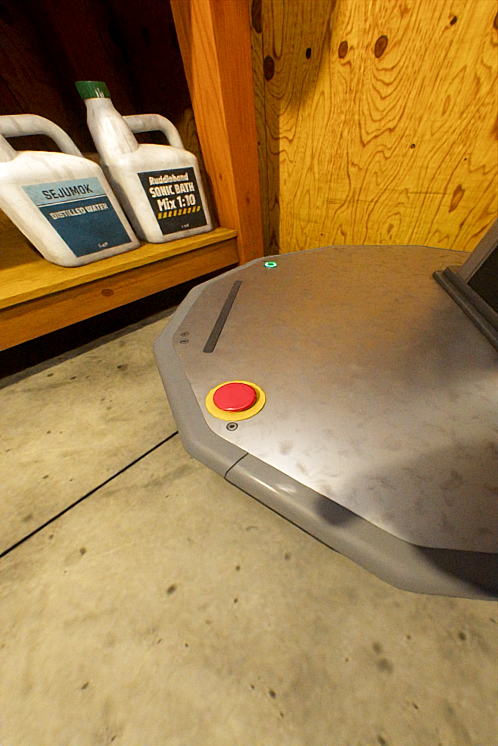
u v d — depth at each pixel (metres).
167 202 0.540
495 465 0.155
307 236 0.763
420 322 0.269
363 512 0.138
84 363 0.581
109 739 0.219
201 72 0.434
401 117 0.464
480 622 0.264
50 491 0.373
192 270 0.648
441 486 0.147
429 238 0.582
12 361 0.594
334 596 0.281
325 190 0.636
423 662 0.245
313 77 0.493
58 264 0.500
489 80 0.382
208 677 0.242
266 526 0.333
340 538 0.133
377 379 0.210
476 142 0.435
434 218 0.548
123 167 0.460
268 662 0.248
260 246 0.743
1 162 0.362
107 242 0.515
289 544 0.318
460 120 0.427
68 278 0.464
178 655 0.253
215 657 0.251
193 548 0.317
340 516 0.138
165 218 0.558
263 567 0.302
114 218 0.501
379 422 0.180
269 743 0.215
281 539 0.322
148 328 0.679
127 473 0.390
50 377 0.551
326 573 0.296
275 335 0.259
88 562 0.310
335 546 0.135
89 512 0.351
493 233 0.260
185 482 0.378
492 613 0.268
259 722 0.223
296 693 0.234
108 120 0.417
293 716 0.225
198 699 0.233
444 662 0.245
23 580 0.299
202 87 0.451
